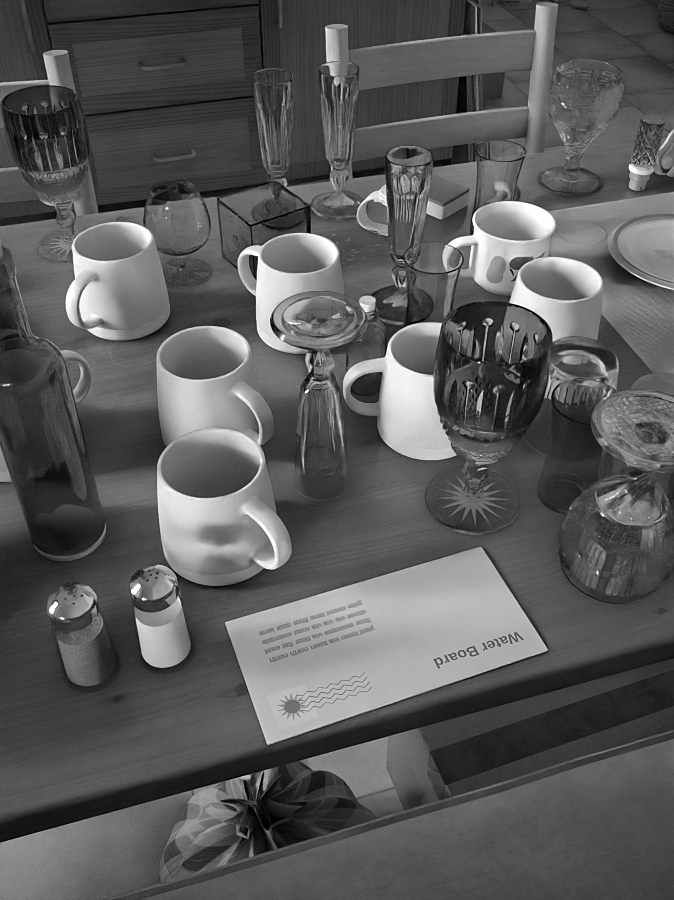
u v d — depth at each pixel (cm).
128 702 65.3
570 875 51.8
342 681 66.4
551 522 78.2
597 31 388.2
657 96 336.9
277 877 52.4
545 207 119.1
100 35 215.9
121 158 236.5
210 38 223.4
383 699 65.3
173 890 52.9
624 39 381.1
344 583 73.3
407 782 130.9
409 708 65.1
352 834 55.3
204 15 219.7
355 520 78.3
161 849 132.8
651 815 54.4
